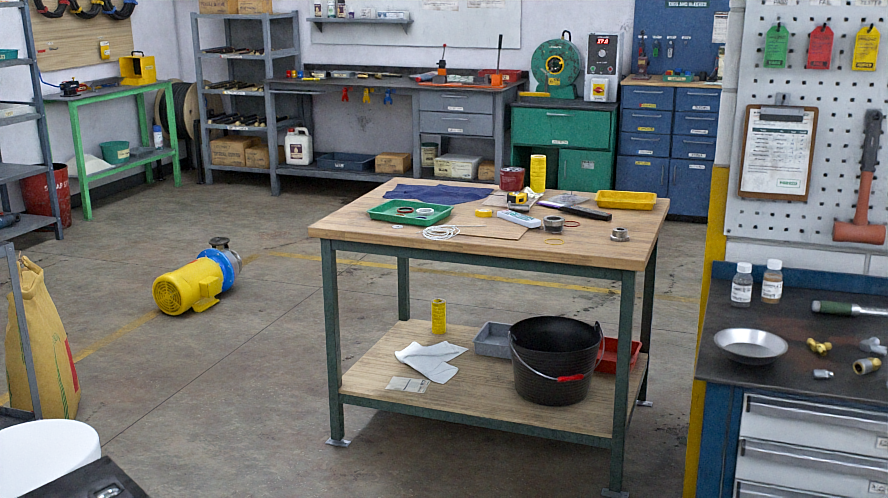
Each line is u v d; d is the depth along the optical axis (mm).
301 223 6070
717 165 2295
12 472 2299
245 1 6613
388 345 3537
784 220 2254
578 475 3049
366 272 5088
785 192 2196
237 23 7189
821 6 2079
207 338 4194
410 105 6928
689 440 2546
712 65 6056
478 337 3488
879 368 1816
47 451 2399
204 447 3241
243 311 4521
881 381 1759
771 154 2181
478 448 3223
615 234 2795
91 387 3710
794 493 1805
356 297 4704
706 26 5994
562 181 6077
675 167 5876
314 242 5649
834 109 2136
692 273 5041
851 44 2081
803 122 2135
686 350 4033
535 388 3016
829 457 1747
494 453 3190
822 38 2061
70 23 6259
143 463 3138
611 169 5970
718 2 5923
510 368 3329
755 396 1780
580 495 2934
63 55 6226
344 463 3131
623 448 2856
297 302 4639
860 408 1723
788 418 1770
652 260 3331
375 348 3510
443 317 3627
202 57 7431
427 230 2894
